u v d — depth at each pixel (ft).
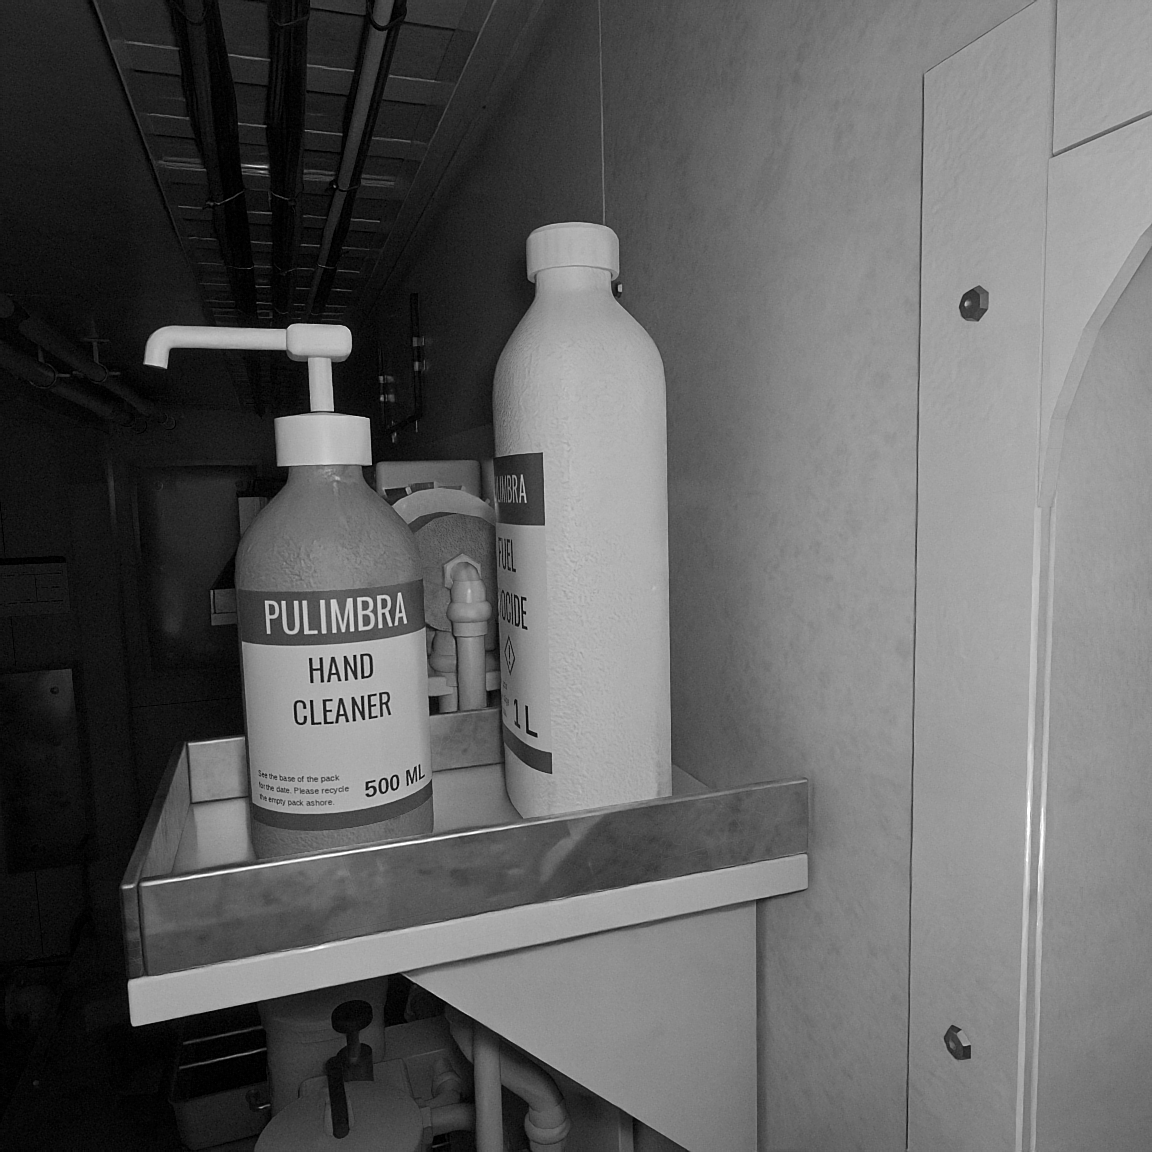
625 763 1.170
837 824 1.083
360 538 1.063
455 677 1.753
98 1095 4.439
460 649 1.615
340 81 2.239
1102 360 0.752
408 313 3.991
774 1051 1.261
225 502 11.027
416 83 2.261
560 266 1.170
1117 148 0.656
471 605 1.589
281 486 11.325
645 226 1.512
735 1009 1.273
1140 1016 0.845
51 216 3.580
